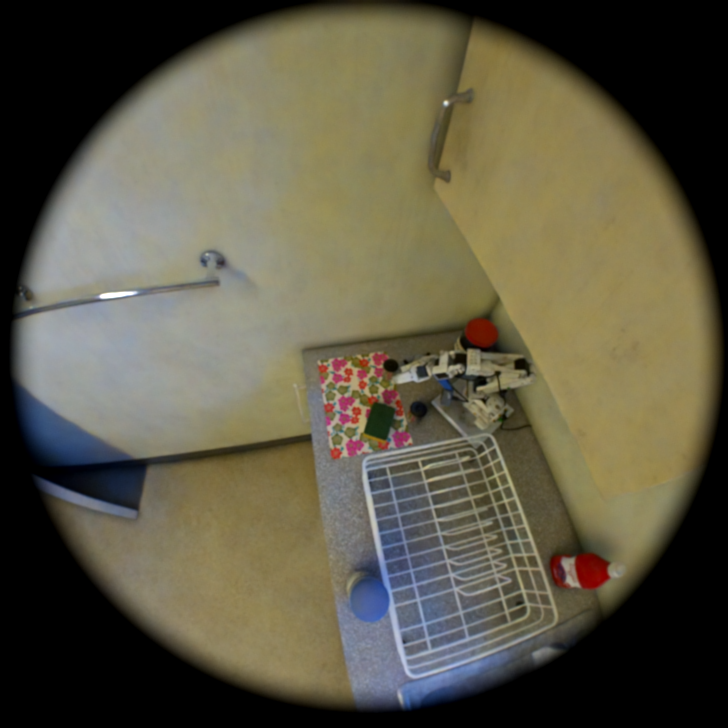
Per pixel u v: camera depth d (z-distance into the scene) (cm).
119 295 55.1
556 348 33.0
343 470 77.1
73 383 85.4
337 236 64.4
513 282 38.8
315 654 118.5
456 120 44.8
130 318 70.1
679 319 19.6
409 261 74.5
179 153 44.0
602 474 28.2
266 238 61.2
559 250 30.6
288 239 62.5
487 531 71.7
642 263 22.0
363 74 40.6
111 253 55.0
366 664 55.4
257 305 76.4
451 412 86.1
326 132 46.8
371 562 66.5
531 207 33.4
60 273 54.7
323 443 80.4
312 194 55.4
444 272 80.3
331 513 71.5
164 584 126.5
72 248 51.3
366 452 79.9
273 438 158.1
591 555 57.1
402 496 74.9
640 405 23.8
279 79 39.0
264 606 127.3
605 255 25.3
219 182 49.6
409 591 63.8
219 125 42.3
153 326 74.2
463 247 74.1
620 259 24.0
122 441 126.7
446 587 64.6
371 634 58.7
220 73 36.3
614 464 26.8
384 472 77.7
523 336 38.3
